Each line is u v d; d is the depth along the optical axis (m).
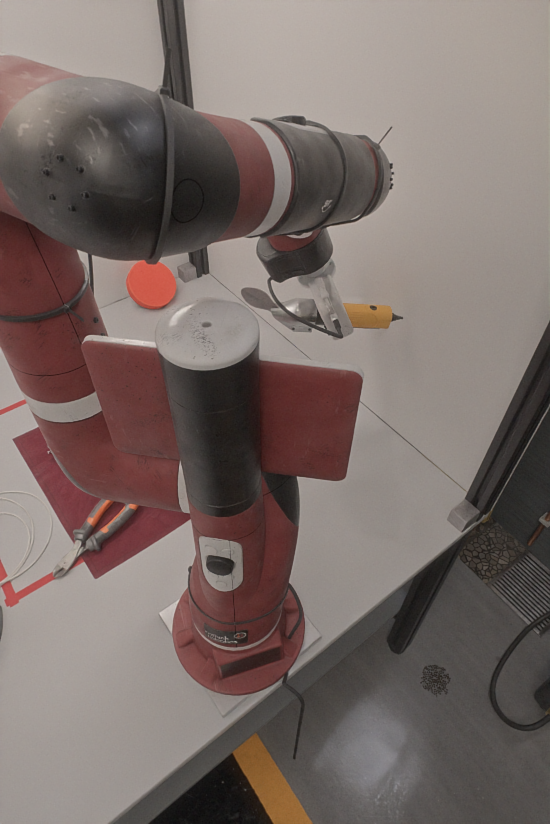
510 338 0.819
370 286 1.022
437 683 1.512
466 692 1.502
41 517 1.024
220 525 0.573
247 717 1.246
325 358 1.262
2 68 0.347
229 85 1.090
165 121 0.322
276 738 1.427
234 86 1.079
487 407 0.921
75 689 0.827
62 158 0.306
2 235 0.450
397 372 1.073
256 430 0.499
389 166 0.639
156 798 1.145
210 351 0.406
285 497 0.667
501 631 1.613
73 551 0.962
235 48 1.025
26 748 0.775
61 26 1.020
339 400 0.488
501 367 0.858
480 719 1.458
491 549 1.790
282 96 0.981
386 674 1.532
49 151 0.310
